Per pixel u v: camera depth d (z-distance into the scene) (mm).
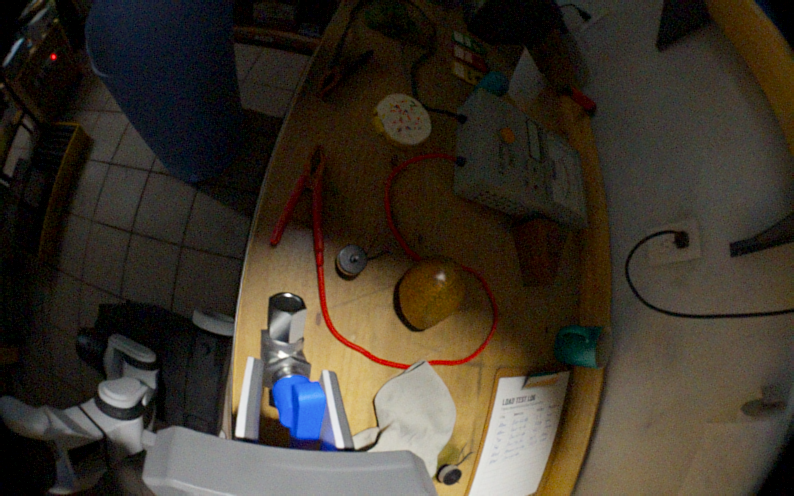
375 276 338
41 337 424
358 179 351
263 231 294
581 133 548
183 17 323
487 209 427
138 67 339
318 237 298
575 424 403
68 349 540
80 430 143
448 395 311
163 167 944
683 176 310
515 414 380
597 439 354
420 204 380
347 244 331
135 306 690
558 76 623
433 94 431
